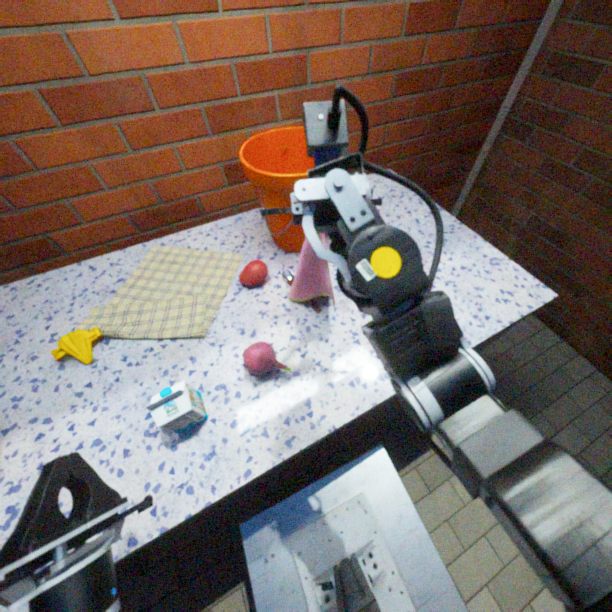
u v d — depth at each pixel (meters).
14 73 0.559
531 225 1.428
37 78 0.578
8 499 0.456
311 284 0.625
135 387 0.570
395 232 0.222
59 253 0.852
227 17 0.643
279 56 0.745
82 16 0.547
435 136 1.227
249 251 0.823
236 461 0.487
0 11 0.501
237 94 0.764
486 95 1.190
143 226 0.912
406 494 0.713
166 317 0.675
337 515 0.680
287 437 0.510
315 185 0.228
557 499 0.162
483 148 1.446
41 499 0.238
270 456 0.492
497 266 0.778
